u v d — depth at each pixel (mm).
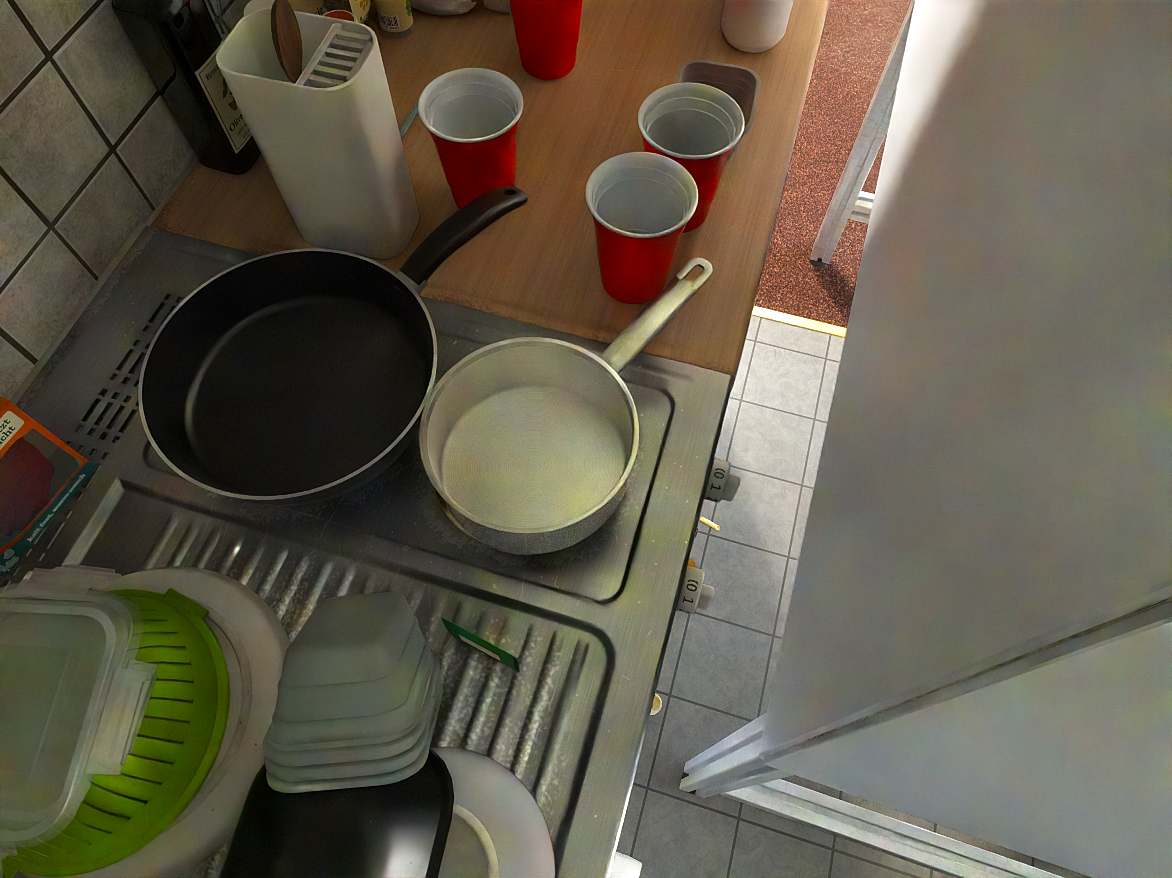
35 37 636
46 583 629
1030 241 385
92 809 486
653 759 1402
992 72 561
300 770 470
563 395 684
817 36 948
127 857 529
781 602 1534
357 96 619
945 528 386
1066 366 305
